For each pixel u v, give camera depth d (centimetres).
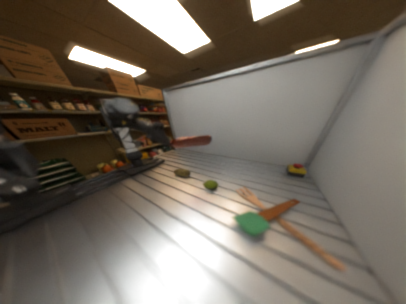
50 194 43.9
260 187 47.0
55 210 39.2
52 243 29.2
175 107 87.1
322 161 47.0
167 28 136.9
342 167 35.2
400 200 19.8
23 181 35.6
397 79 25.6
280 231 29.0
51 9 109.0
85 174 180.7
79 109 133.8
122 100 29.3
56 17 117.3
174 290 20.3
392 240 19.5
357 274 20.7
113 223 34.2
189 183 52.1
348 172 32.4
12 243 29.1
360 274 20.7
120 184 55.2
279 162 66.8
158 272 22.8
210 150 90.8
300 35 159.0
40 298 19.5
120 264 23.6
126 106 29.3
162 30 139.6
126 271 22.5
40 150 138.7
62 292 20.6
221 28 141.0
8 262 24.8
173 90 80.1
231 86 59.6
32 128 108.5
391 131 24.1
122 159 224.3
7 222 32.8
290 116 53.1
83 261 24.4
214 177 56.5
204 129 83.3
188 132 93.5
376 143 26.6
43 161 129.4
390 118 24.9
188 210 36.8
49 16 115.9
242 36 156.9
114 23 127.6
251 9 116.8
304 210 34.9
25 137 106.4
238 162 73.5
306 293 18.8
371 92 31.7
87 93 144.0
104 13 115.3
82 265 23.7
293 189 44.9
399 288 17.3
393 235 19.5
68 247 27.3
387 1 115.2
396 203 20.2
